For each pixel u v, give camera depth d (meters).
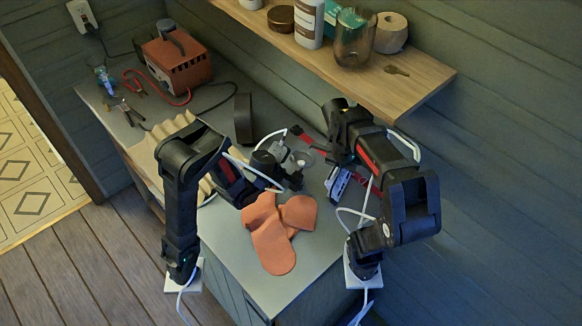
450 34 0.741
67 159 1.794
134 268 1.877
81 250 1.932
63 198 2.119
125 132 1.273
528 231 0.855
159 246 1.949
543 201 0.785
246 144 1.245
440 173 0.966
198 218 1.078
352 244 0.884
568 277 0.839
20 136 2.393
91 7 1.482
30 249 1.932
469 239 1.017
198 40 1.586
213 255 1.037
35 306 1.761
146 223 2.028
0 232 1.988
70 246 1.945
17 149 2.329
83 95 1.380
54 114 1.636
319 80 1.130
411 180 0.614
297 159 1.209
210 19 1.441
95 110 1.335
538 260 0.878
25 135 2.399
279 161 1.010
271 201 1.109
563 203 0.749
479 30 0.690
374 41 0.782
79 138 1.783
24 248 1.940
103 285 1.824
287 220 1.041
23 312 1.744
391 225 0.622
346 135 0.775
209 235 1.046
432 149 0.942
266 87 1.400
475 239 0.999
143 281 1.838
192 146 0.752
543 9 0.598
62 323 1.717
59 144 1.721
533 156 0.747
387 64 0.785
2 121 2.471
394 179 0.613
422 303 1.392
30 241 1.959
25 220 2.033
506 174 0.818
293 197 1.117
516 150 0.769
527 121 0.714
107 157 1.959
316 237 1.045
